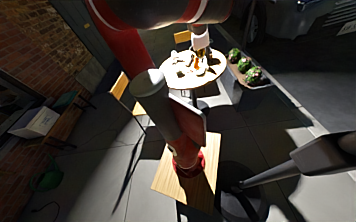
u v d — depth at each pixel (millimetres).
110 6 187
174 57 1222
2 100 2137
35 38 1851
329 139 202
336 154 192
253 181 556
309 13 1452
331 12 1428
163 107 243
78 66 2517
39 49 1869
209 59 1059
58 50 2166
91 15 245
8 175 1349
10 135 1430
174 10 190
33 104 1713
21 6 1751
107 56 3527
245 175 1033
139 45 334
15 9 1678
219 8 296
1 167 1313
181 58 1172
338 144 193
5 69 1474
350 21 1516
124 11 178
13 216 1334
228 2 325
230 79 1463
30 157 1551
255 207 897
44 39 1972
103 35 277
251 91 1187
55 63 2066
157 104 229
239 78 1352
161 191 630
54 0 2247
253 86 1228
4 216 1275
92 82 2778
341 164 188
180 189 614
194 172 638
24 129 1346
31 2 1885
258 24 2077
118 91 1150
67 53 2327
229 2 331
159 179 670
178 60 1239
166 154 751
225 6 319
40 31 1936
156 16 181
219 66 994
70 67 2335
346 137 183
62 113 1722
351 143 176
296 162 275
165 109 250
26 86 1652
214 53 1144
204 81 923
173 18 205
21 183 1434
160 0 164
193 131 272
